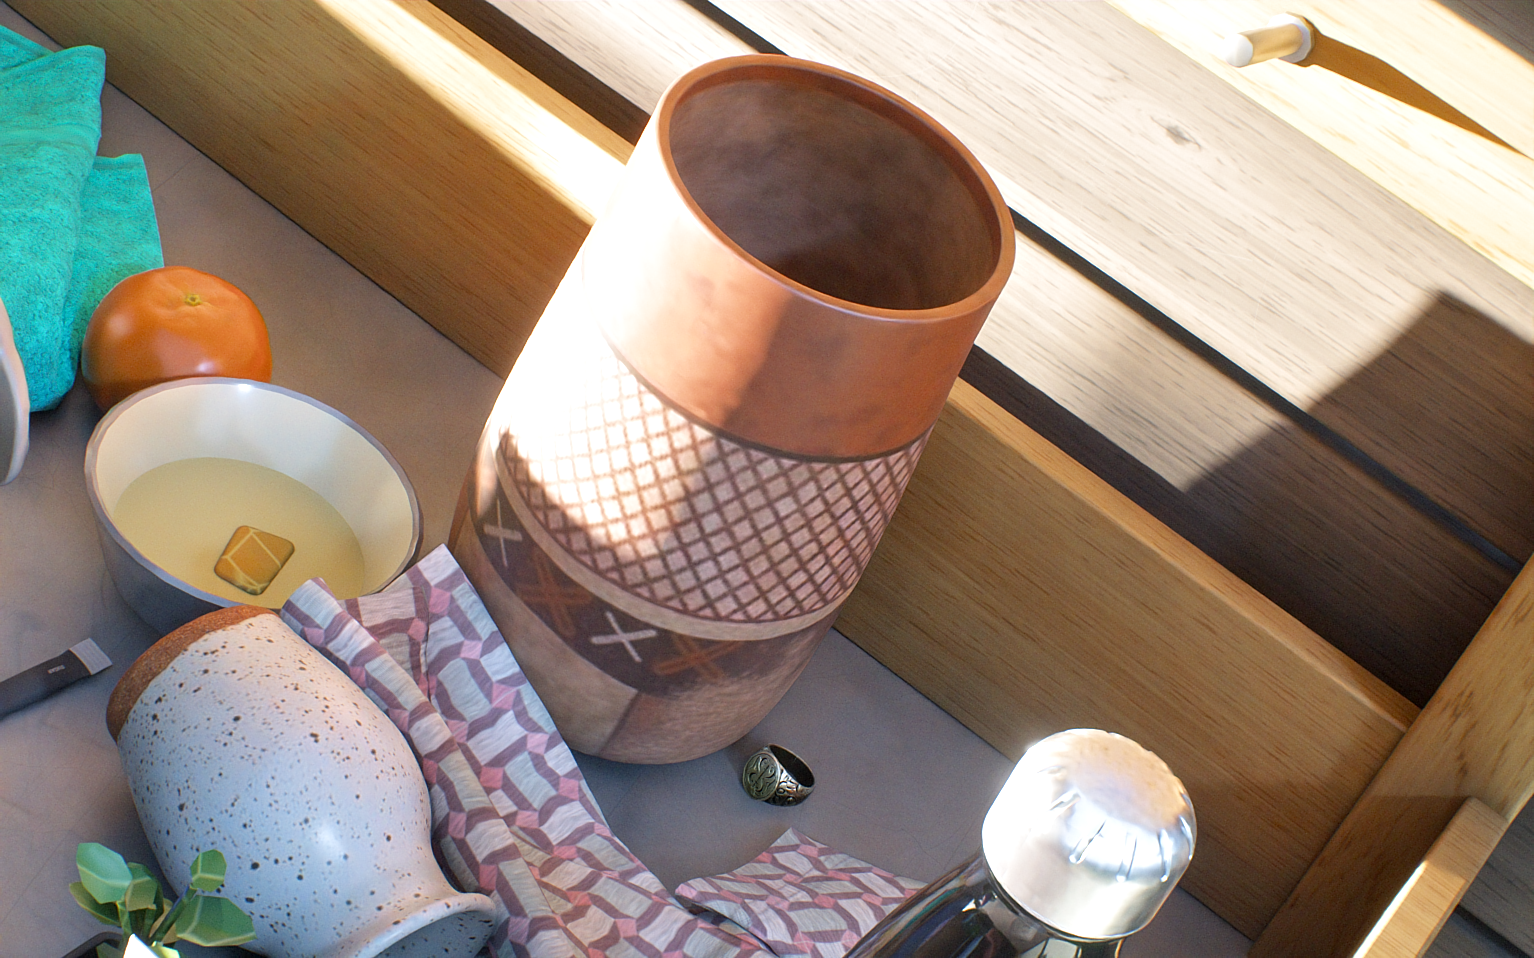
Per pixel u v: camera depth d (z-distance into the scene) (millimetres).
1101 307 935
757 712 898
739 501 811
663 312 787
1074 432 959
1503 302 856
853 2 940
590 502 826
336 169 1041
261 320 939
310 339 1015
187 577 868
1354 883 910
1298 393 907
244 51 1043
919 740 969
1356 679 897
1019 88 919
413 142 1015
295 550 895
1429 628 914
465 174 1008
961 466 940
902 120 847
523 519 848
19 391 826
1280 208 885
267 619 795
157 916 679
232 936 670
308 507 912
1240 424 923
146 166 1058
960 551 954
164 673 774
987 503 940
